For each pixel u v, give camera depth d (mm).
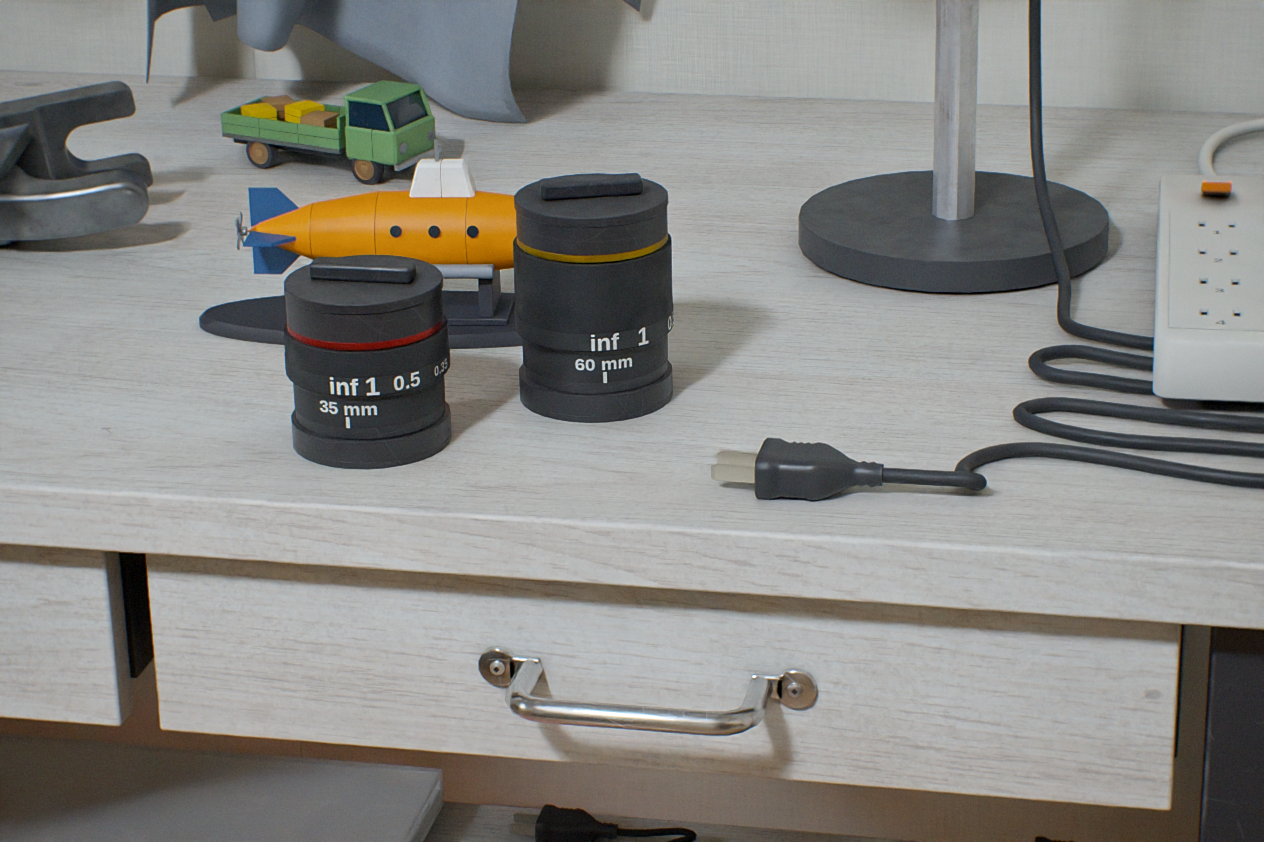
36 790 1704
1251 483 1066
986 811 1734
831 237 1303
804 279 1299
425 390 1104
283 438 1133
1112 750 1060
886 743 1077
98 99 1377
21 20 1676
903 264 1274
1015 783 1073
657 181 1444
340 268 1101
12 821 1670
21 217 1337
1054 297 1270
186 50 1662
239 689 1125
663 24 1600
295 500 1075
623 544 1052
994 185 1372
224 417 1155
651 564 1053
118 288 1306
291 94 1611
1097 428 1126
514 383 1184
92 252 1355
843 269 1294
